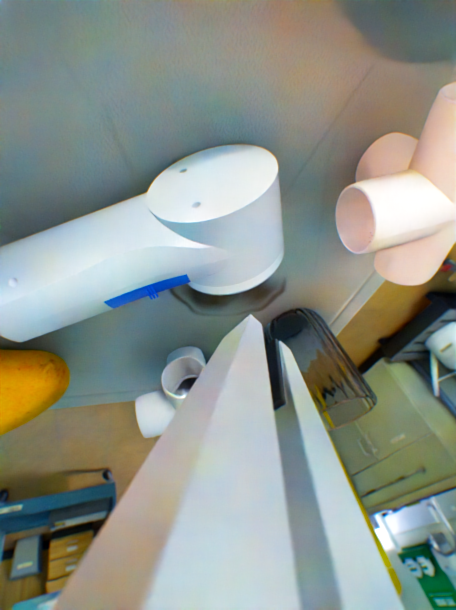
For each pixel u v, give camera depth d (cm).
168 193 14.0
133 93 13.4
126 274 13.7
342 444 239.6
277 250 15.2
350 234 17.5
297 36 13.4
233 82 14.1
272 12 12.6
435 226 15.1
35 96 12.6
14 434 175.6
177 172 15.1
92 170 15.3
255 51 13.4
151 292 14.8
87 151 14.6
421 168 14.5
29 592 362.0
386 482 203.8
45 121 13.3
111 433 208.9
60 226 14.9
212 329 27.9
